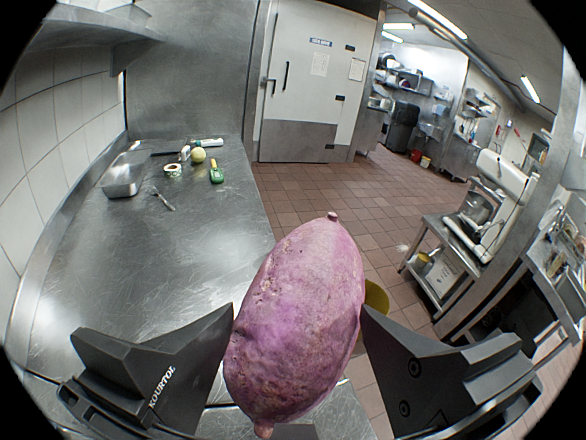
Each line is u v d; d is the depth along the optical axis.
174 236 0.572
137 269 0.459
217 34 0.910
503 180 0.976
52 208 0.419
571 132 0.358
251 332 0.100
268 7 0.879
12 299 0.168
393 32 3.553
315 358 0.091
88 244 0.471
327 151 3.243
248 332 0.101
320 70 2.485
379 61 4.582
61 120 0.412
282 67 2.350
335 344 0.099
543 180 0.601
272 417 0.083
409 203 2.823
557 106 1.555
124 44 0.646
